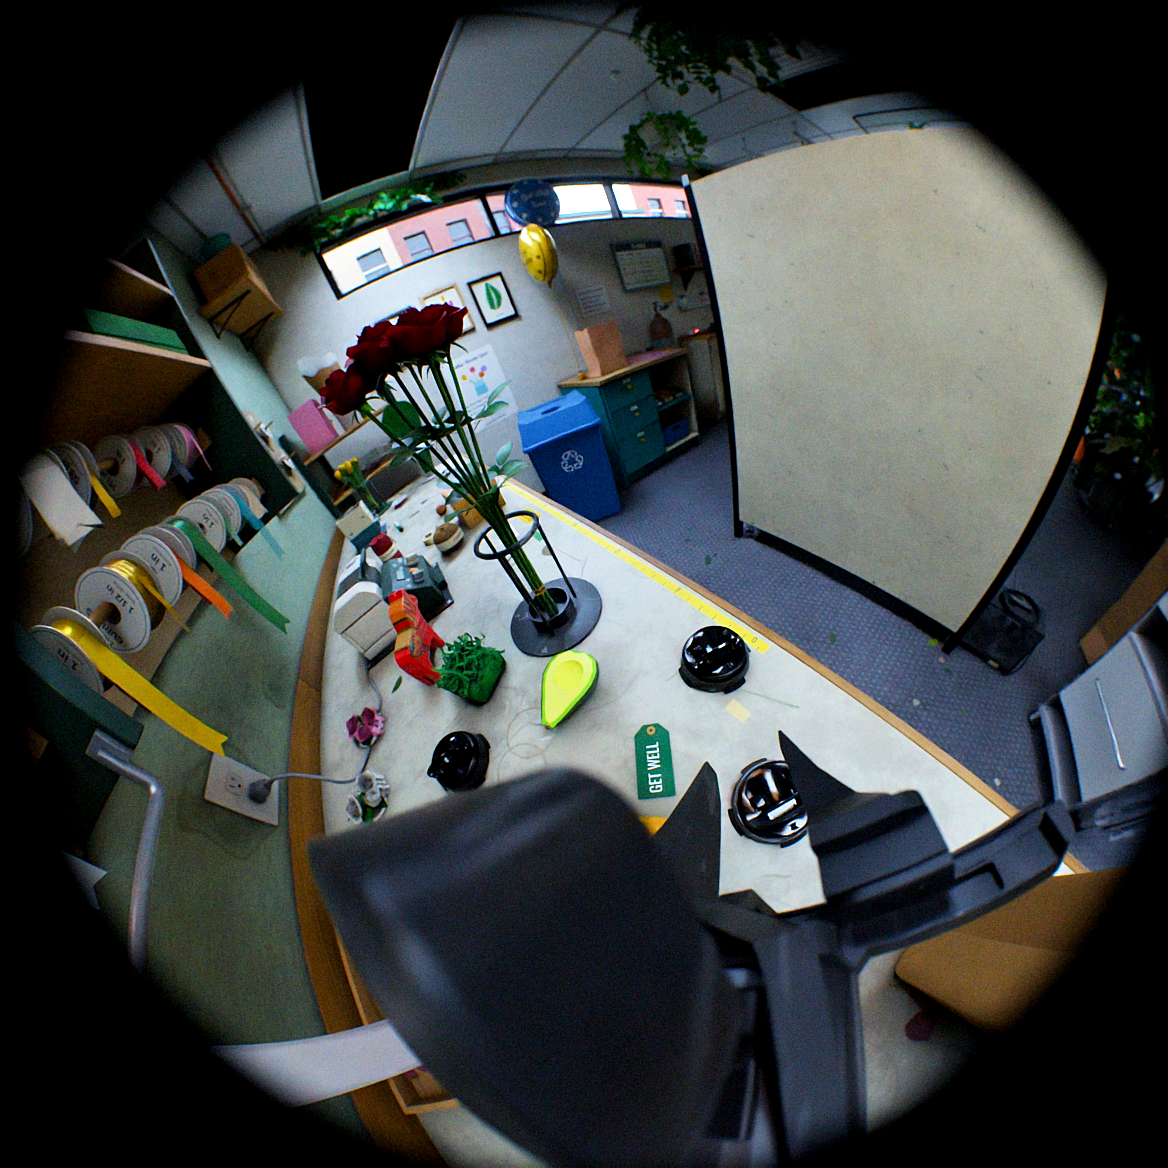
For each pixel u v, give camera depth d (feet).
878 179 0.818
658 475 8.326
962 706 2.617
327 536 3.710
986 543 2.078
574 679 1.339
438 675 1.607
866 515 3.364
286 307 3.135
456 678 1.371
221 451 1.238
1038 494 1.350
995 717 2.288
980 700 2.522
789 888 0.658
